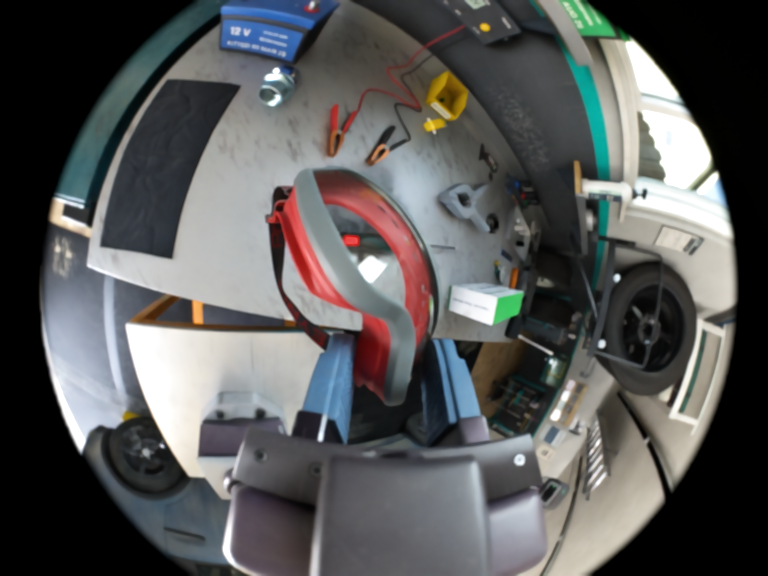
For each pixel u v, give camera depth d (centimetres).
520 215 61.4
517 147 46.3
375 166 30.5
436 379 8.5
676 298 29.1
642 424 68.4
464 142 41.4
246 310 24.3
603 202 44.0
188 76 8.3
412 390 191.8
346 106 24.8
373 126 28.3
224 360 34.1
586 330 131.0
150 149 10.0
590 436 194.7
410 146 33.3
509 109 34.0
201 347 30.7
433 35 19.9
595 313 61.6
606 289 58.4
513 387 430.8
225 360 34.2
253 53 12.4
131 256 12.4
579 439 253.0
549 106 26.3
